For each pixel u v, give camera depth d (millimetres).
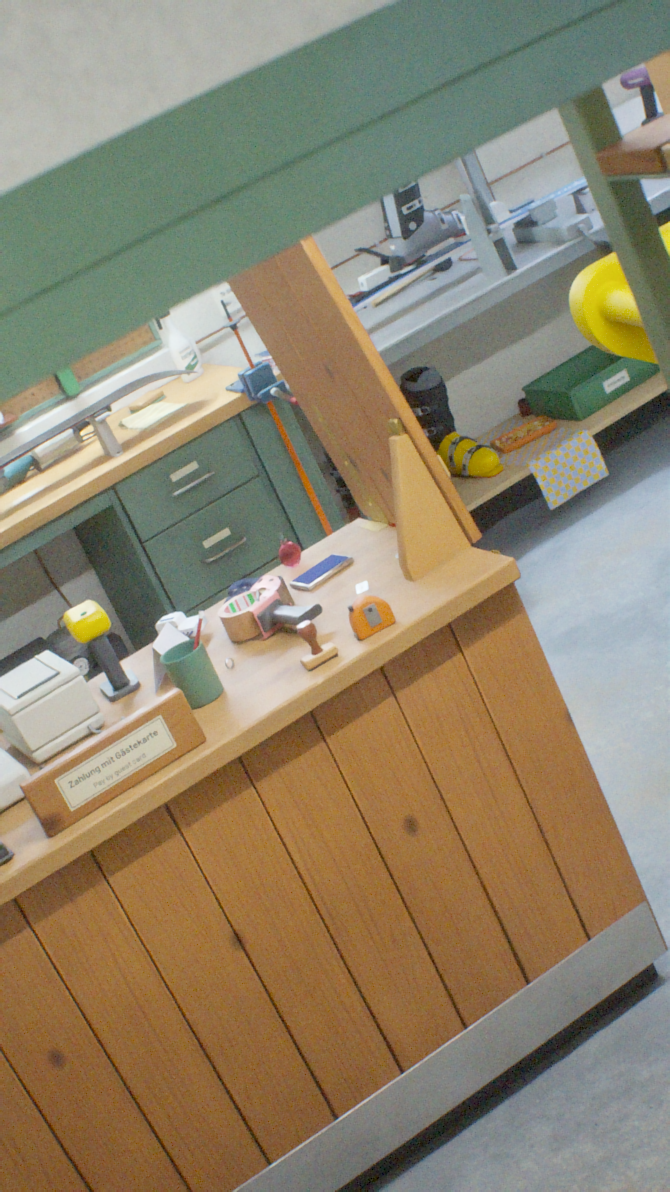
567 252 5743
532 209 5822
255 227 840
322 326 3282
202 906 3116
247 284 3444
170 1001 3117
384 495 3563
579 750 3396
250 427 5369
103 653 3389
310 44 837
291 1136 3260
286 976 3205
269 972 3189
